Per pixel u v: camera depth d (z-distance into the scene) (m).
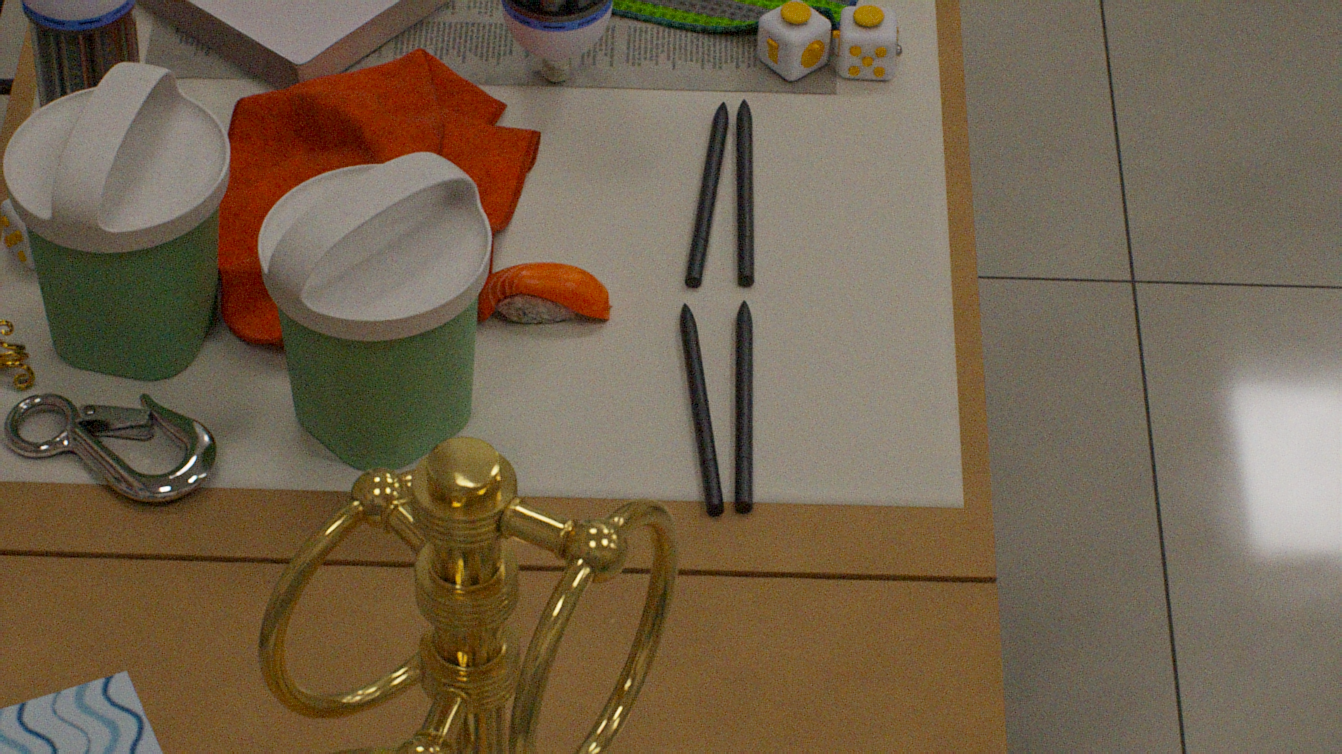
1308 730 2.776
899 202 2.005
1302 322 3.117
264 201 1.975
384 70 2.057
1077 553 2.911
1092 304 3.129
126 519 1.816
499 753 1.313
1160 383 3.058
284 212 1.815
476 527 1.214
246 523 1.816
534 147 2.022
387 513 1.275
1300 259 3.177
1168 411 3.033
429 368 1.800
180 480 1.818
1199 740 2.767
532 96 2.067
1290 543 2.923
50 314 1.876
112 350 1.874
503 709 1.301
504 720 1.307
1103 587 2.884
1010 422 3.020
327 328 1.761
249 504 1.826
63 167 1.791
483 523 1.214
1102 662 2.825
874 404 1.887
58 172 1.791
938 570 1.801
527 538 1.216
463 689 1.272
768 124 2.053
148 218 1.812
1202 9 3.438
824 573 1.799
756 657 1.757
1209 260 3.174
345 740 1.713
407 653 1.754
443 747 1.249
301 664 1.748
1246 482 2.973
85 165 1.790
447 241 1.804
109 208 1.818
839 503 1.834
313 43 2.055
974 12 3.427
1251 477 2.977
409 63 2.050
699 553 1.807
